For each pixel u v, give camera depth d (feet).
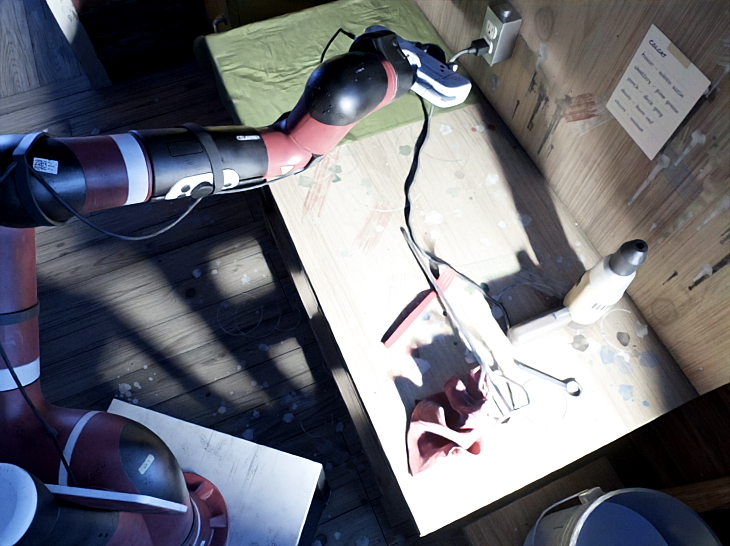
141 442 2.484
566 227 3.714
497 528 4.259
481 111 4.193
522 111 3.858
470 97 4.253
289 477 3.523
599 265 2.909
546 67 3.438
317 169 3.901
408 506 2.885
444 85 2.759
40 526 1.663
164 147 2.205
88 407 5.991
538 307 3.431
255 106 4.165
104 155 2.051
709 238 2.717
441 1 4.359
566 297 3.294
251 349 6.345
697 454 3.880
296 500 3.459
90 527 1.991
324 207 3.750
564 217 3.752
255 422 5.957
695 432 3.820
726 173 2.495
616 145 3.104
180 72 8.404
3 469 1.645
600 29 2.903
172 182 2.249
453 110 4.191
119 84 8.265
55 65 8.438
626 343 3.328
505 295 3.466
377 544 5.418
